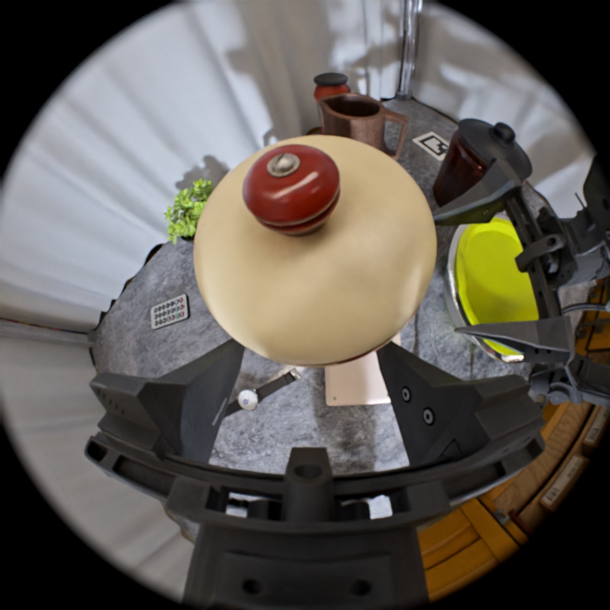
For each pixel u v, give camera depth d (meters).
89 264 0.358
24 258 0.185
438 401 0.063
